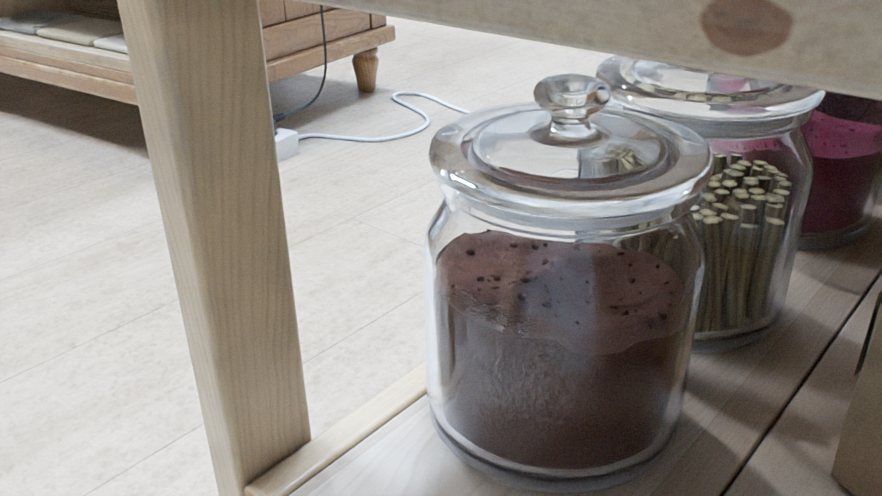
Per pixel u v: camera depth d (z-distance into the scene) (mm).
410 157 1173
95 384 696
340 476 358
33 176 1131
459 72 1587
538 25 172
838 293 491
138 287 846
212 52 276
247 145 300
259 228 317
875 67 131
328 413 656
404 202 1030
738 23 144
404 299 815
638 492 346
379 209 1012
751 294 433
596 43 164
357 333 761
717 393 406
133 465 605
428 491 349
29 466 606
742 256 420
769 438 376
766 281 427
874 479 328
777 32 140
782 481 351
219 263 307
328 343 747
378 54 1728
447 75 1568
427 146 1214
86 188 1089
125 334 766
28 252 922
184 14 263
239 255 313
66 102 1448
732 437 377
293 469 362
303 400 370
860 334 452
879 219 583
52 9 1402
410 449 373
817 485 349
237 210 305
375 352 732
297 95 1464
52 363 725
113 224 985
